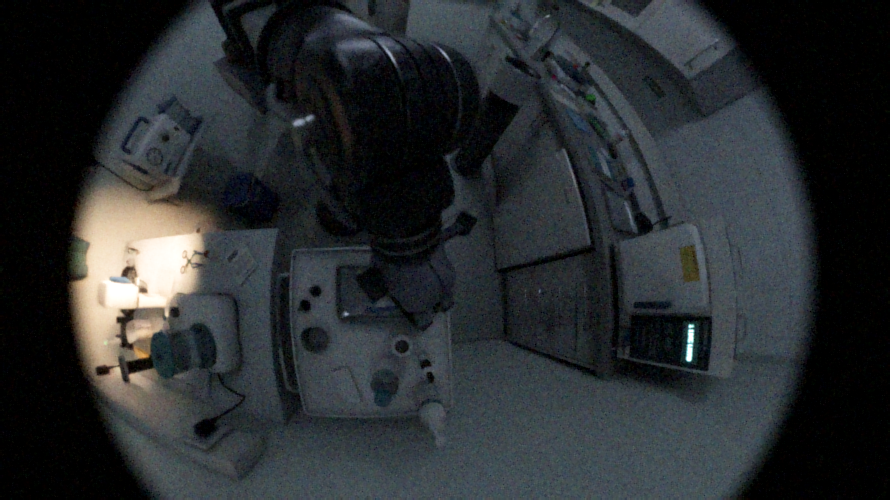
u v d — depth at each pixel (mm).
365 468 233
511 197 1150
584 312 611
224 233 304
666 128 427
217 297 240
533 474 211
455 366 862
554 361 799
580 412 369
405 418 432
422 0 798
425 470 247
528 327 1022
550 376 644
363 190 78
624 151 728
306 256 379
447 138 71
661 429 182
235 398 254
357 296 400
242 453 133
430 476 232
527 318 1003
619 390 406
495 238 1387
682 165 415
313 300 372
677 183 467
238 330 292
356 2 936
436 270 144
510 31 855
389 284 147
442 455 292
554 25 764
